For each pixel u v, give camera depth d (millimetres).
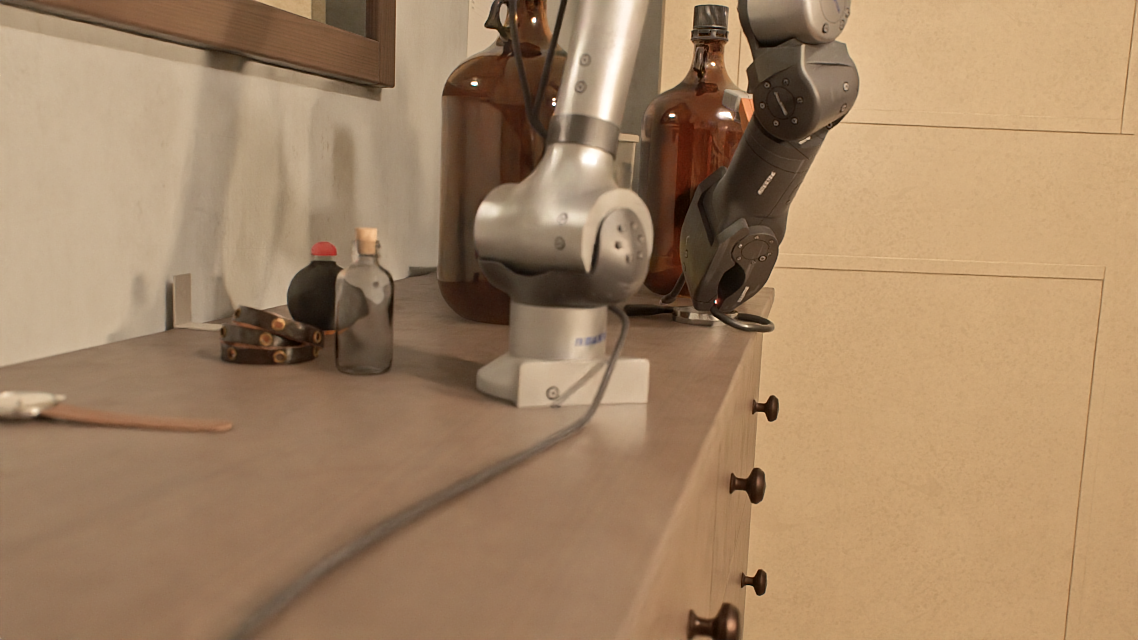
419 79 1434
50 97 757
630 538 423
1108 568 1707
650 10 1824
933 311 1639
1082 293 1644
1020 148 1609
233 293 1011
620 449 561
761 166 905
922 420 1662
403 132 1392
